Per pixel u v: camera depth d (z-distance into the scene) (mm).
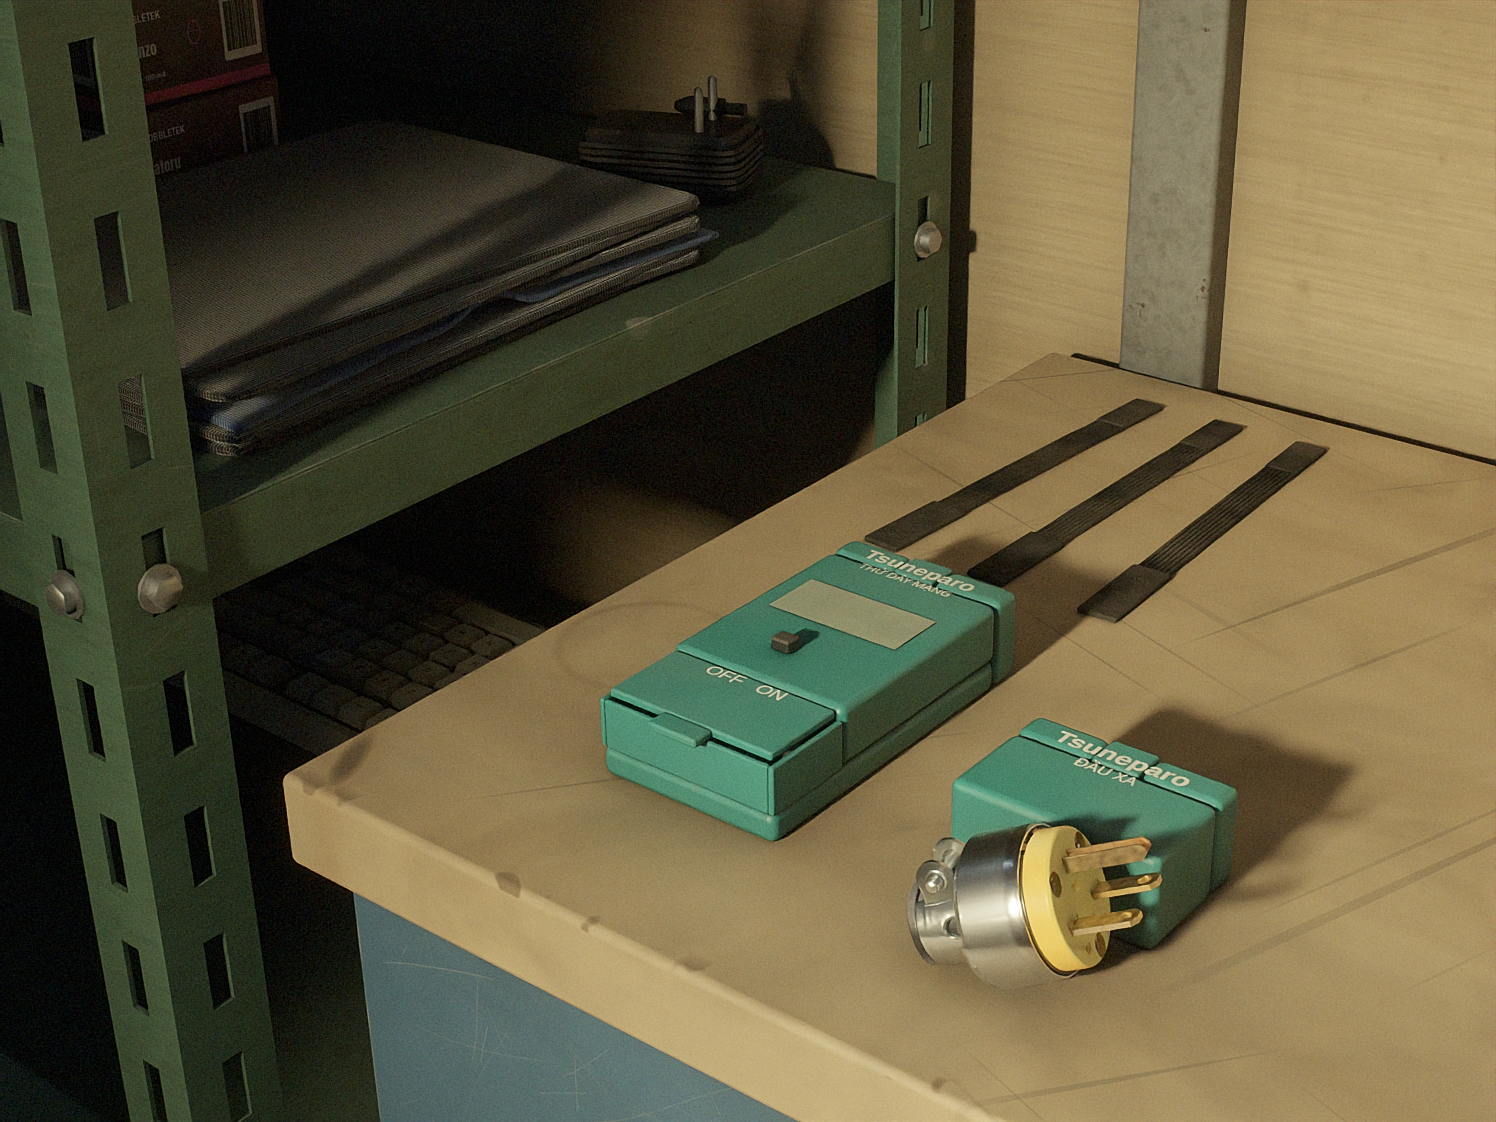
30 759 1232
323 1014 1030
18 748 1242
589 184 920
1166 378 957
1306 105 889
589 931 614
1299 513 834
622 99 1118
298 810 685
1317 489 852
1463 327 881
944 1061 560
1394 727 698
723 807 653
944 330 1014
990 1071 556
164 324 674
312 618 1170
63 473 674
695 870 636
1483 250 865
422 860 652
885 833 651
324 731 1085
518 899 629
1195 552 803
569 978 627
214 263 849
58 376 656
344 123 1103
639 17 1092
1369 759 682
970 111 991
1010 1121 540
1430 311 888
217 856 749
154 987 755
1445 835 644
